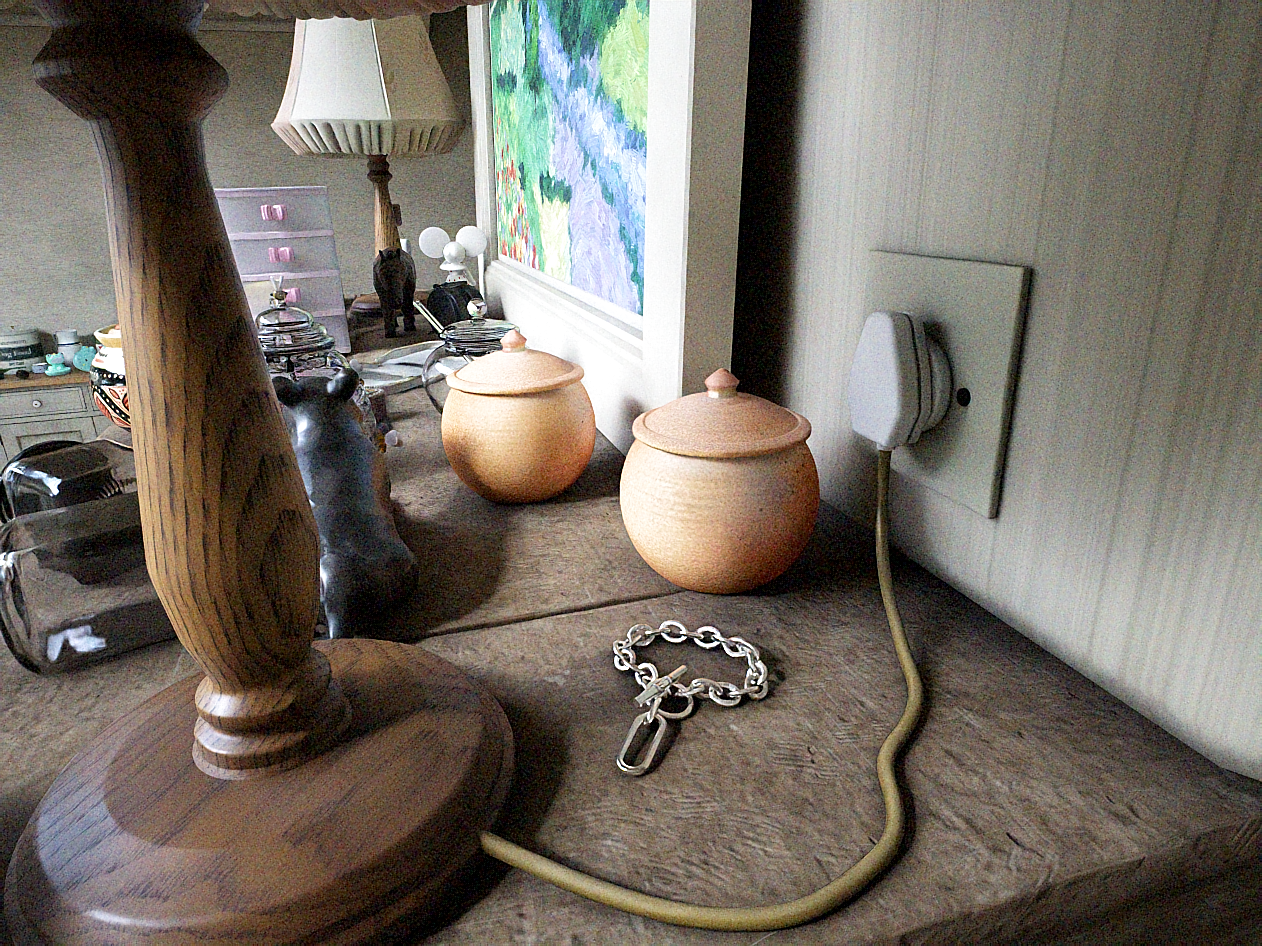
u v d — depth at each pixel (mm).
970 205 339
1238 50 229
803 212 471
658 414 408
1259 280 232
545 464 506
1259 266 231
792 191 480
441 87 1279
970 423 348
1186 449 260
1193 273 250
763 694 325
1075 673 337
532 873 239
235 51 3943
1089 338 290
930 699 321
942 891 235
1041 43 294
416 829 232
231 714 241
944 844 252
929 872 242
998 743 295
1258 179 229
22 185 3863
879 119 392
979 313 335
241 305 218
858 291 427
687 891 238
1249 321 236
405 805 238
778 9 470
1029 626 341
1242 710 255
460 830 241
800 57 453
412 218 4426
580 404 521
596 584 421
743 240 552
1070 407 302
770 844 254
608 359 632
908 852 249
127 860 219
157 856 219
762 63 496
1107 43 269
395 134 1218
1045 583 325
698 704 324
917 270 370
